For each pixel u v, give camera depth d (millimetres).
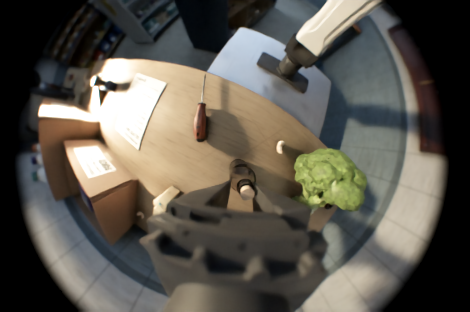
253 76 218
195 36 613
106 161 133
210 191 62
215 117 168
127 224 158
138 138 167
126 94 145
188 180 187
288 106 234
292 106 234
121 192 129
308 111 236
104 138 162
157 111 161
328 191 82
